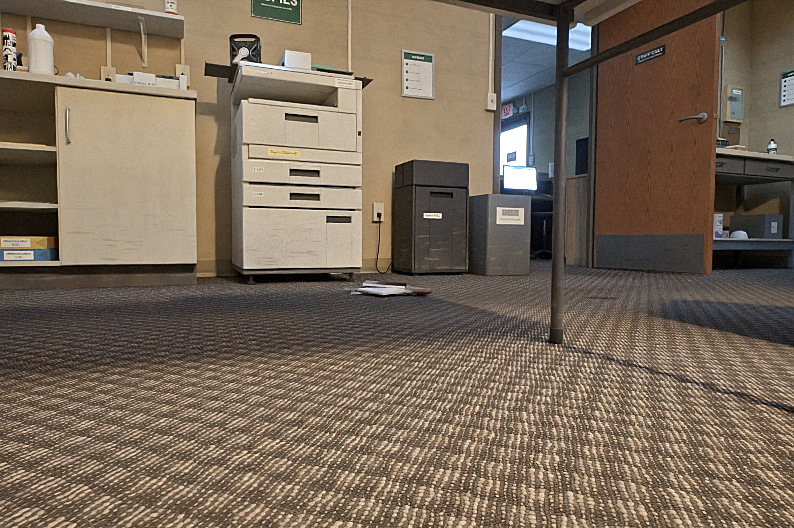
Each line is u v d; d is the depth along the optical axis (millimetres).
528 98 7655
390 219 3341
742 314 1508
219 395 695
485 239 3071
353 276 2984
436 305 1674
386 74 3282
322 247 2480
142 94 2209
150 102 2213
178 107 2257
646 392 721
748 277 3103
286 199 2401
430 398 688
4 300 1737
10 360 887
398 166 3196
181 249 2290
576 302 1779
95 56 2655
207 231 2908
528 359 918
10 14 2507
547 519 390
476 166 3574
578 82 6678
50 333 1141
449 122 3475
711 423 599
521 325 1287
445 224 3098
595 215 3988
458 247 3141
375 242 3308
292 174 2436
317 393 707
